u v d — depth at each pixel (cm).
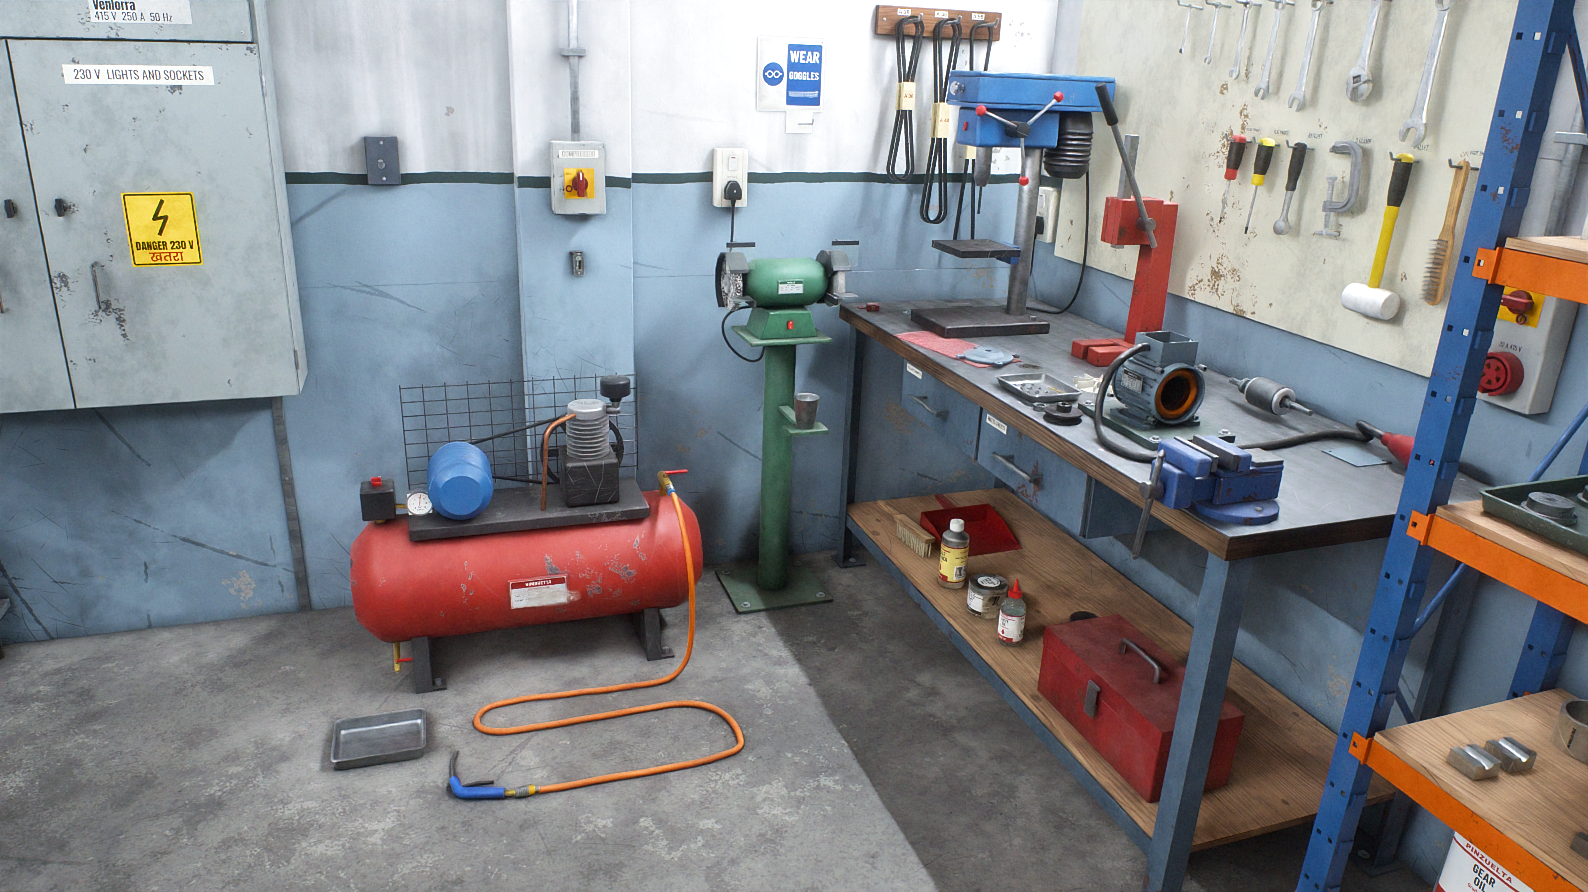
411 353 284.8
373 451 290.2
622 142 272.7
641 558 271.0
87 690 257.1
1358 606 223.2
